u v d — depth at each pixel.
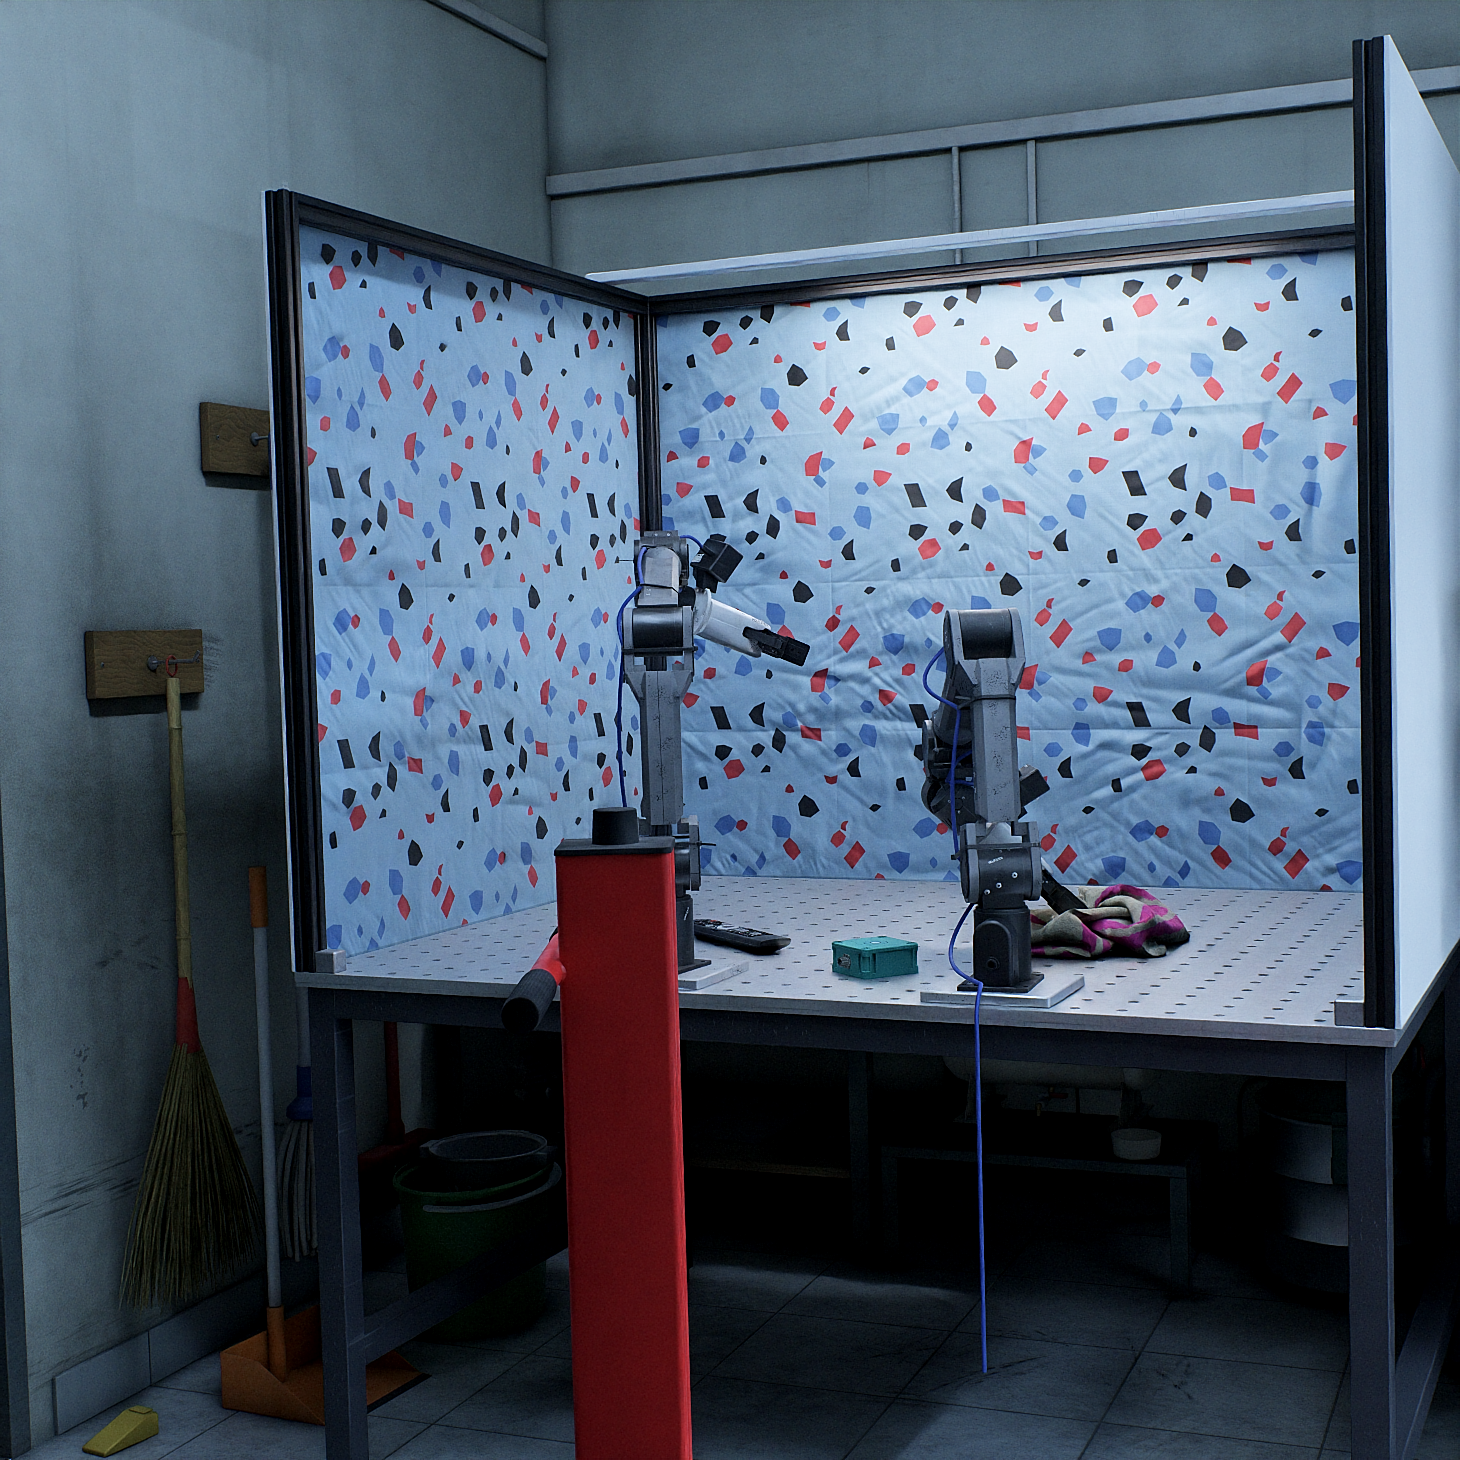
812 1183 4.209
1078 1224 3.872
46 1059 2.968
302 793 2.640
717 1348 3.261
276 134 3.510
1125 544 3.236
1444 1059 3.037
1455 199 2.656
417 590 2.923
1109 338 3.227
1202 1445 2.826
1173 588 3.209
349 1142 2.681
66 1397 2.991
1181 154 3.945
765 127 4.257
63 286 3.012
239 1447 2.916
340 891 2.751
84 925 3.045
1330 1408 2.944
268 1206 3.141
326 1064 2.662
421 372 2.935
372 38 3.793
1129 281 3.209
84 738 3.048
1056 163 4.036
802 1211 4.010
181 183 3.269
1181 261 3.150
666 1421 1.220
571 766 3.328
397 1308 2.817
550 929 2.978
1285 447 3.127
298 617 2.627
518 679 3.177
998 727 2.349
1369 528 2.082
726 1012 2.421
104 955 3.086
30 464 2.945
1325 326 3.092
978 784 2.349
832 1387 3.080
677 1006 1.254
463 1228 3.305
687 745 3.571
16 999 2.912
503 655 3.137
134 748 3.154
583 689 3.366
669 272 3.315
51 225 2.989
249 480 3.432
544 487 3.253
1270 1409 2.947
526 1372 3.179
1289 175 3.873
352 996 2.639
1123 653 3.247
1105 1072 3.581
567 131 4.425
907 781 3.408
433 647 2.960
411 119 3.919
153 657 3.161
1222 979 2.414
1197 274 3.166
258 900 3.113
